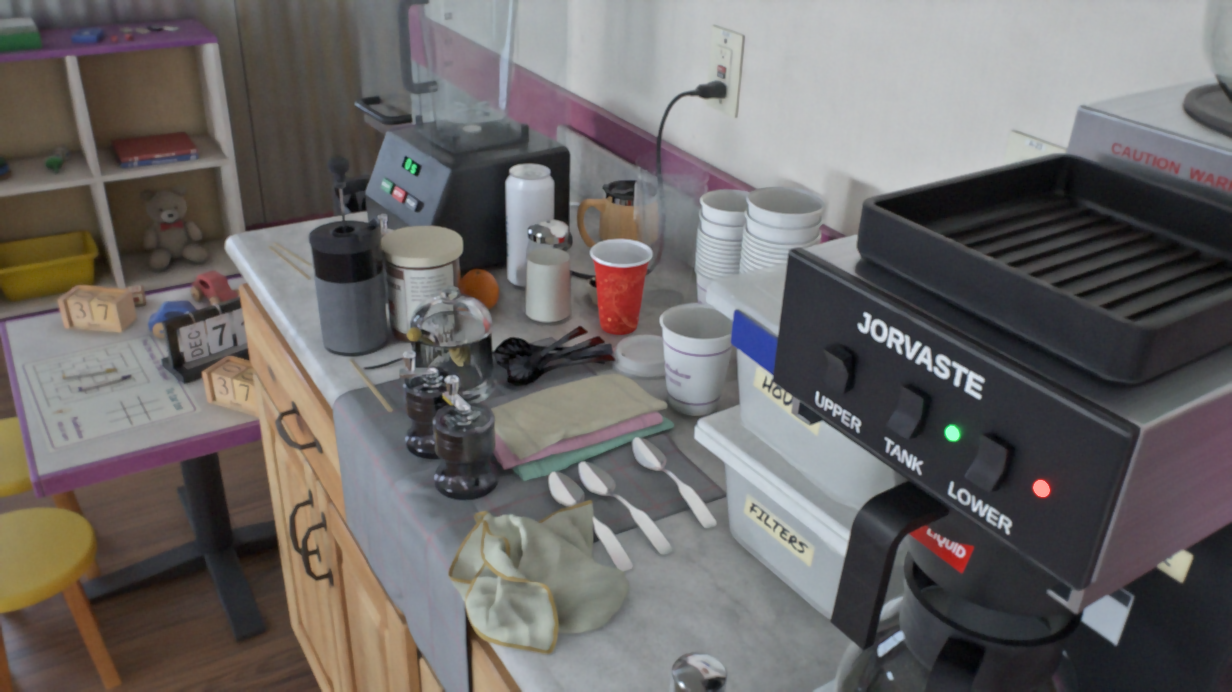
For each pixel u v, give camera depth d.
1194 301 0.530
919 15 1.145
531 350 1.296
